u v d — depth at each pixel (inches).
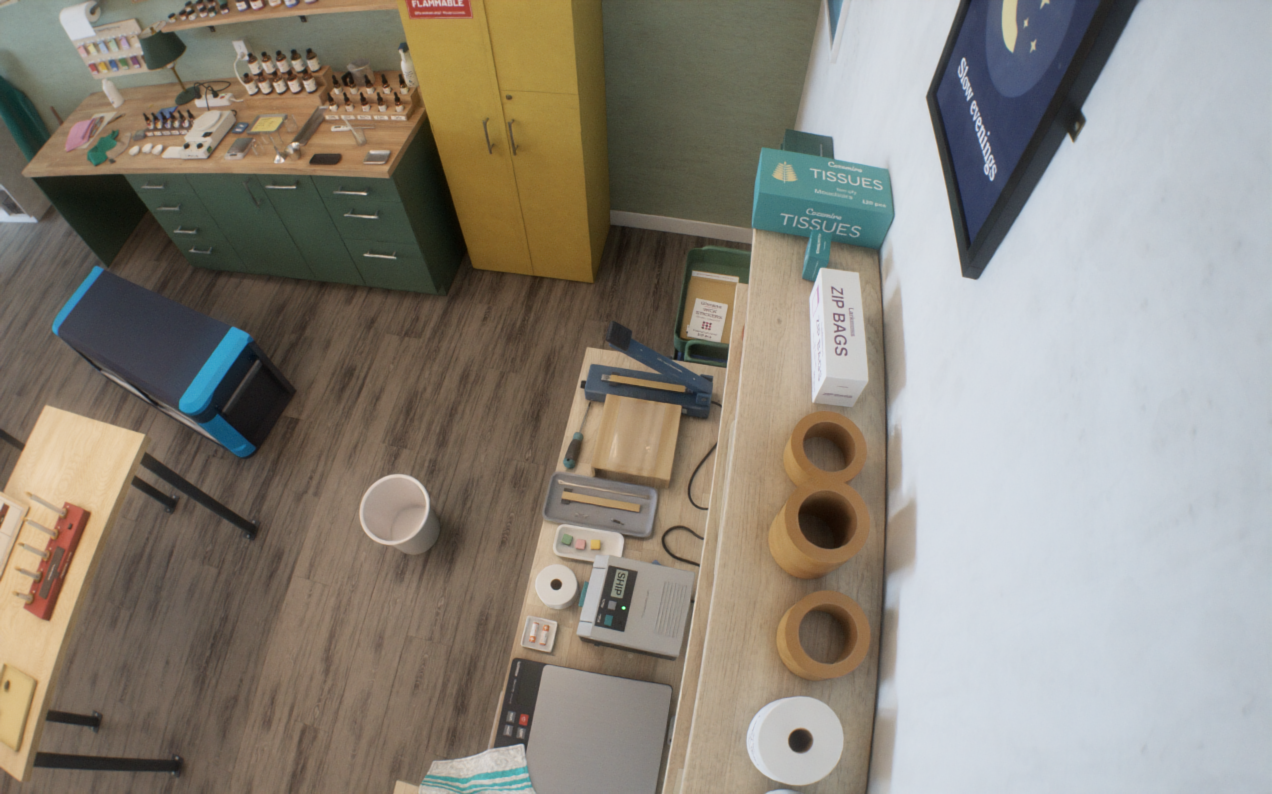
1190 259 11.36
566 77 81.53
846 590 29.78
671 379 67.84
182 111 103.18
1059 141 17.64
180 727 81.53
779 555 29.79
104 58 103.19
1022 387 19.49
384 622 91.37
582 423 67.54
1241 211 9.59
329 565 95.75
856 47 53.67
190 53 102.71
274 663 87.63
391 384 112.21
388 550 97.09
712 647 28.70
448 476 103.32
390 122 95.44
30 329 122.85
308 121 96.90
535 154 95.04
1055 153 18.12
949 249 27.87
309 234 107.25
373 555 96.66
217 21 86.70
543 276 123.31
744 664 28.24
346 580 94.58
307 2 84.86
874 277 39.39
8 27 94.91
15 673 53.74
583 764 49.77
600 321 118.00
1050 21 17.35
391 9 83.50
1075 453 15.69
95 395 112.64
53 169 98.68
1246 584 8.49
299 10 84.55
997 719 16.59
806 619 29.18
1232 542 9.12
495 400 110.18
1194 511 10.44
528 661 54.75
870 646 28.35
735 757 26.12
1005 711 16.28
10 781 72.95
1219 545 9.48
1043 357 18.28
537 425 107.67
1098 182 15.49
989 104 22.86
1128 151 13.90
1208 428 10.38
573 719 51.73
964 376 24.64
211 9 86.19
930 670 22.41
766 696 27.45
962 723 18.71
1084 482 15.00
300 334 118.38
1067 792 12.12
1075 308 16.56
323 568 95.49
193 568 94.91
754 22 85.26
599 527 61.79
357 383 112.48
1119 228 14.39
